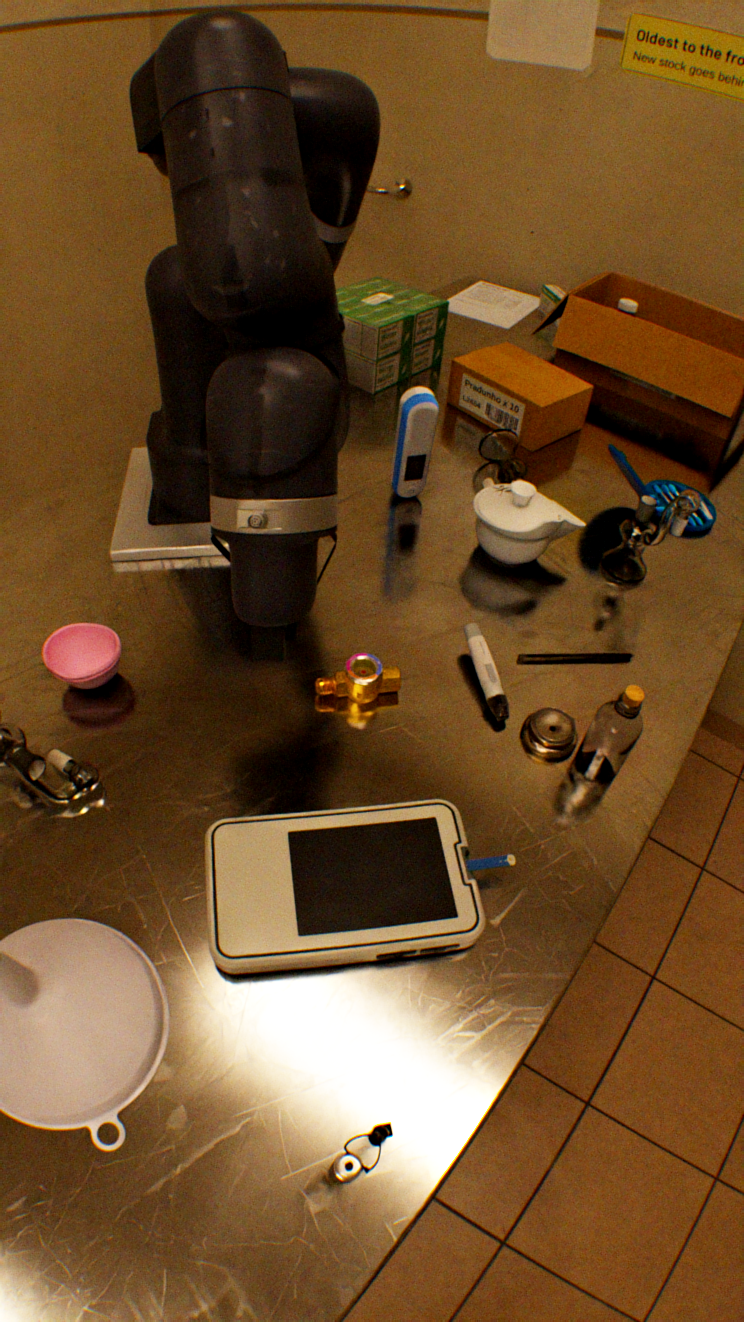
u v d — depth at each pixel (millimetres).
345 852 502
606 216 1155
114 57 1386
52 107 1351
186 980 457
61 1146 374
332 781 571
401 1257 965
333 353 443
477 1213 1016
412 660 659
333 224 528
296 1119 399
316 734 601
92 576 720
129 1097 398
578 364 1058
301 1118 399
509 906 503
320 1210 361
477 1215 1014
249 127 329
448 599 715
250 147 332
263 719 609
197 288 363
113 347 1921
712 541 806
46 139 1391
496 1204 1026
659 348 944
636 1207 1009
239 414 380
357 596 713
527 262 1312
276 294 363
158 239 1834
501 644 677
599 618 707
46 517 784
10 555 739
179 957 468
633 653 676
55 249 1591
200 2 1289
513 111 1120
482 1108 406
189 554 739
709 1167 1047
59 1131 381
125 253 1772
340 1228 354
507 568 751
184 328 613
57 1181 359
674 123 971
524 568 752
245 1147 385
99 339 1865
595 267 1234
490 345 1136
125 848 522
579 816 555
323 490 406
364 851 503
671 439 965
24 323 1639
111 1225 345
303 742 595
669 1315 873
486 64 1084
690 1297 890
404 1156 385
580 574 751
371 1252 344
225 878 483
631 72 953
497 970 470
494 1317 892
